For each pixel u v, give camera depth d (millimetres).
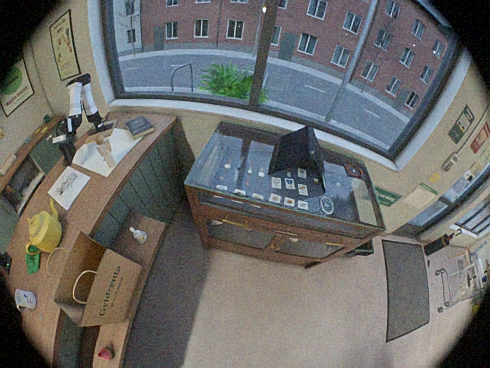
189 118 991
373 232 654
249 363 806
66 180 551
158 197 1083
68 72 640
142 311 936
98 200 534
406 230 1660
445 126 484
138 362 634
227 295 1156
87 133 792
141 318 896
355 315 1065
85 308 250
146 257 650
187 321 972
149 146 770
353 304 1139
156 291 1071
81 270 373
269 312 1099
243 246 1089
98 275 334
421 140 677
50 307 208
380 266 1394
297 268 1358
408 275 1295
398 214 1276
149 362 666
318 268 1369
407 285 1209
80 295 341
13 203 583
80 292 345
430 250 1410
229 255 1370
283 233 804
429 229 1452
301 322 1050
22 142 651
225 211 739
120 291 447
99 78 754
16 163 519
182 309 1026
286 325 1033
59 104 919
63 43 405
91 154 681
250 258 1377
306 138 690
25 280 194
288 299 1177
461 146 478
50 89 740
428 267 1347
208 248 1381
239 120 947
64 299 256
